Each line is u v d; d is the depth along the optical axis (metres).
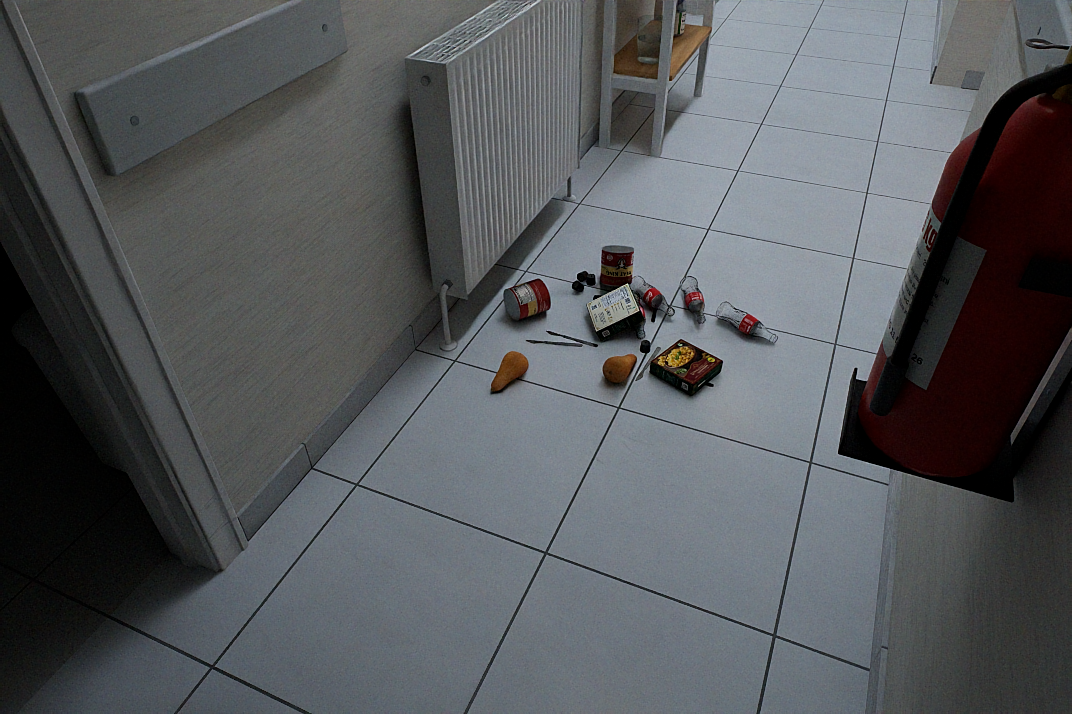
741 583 1.443
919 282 0.721
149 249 1.139
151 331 1.161
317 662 1.333
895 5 4.316
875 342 1.994
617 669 1.316
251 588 1.449
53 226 0.986
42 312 1.122
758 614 1.393
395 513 1.583
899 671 1.139
